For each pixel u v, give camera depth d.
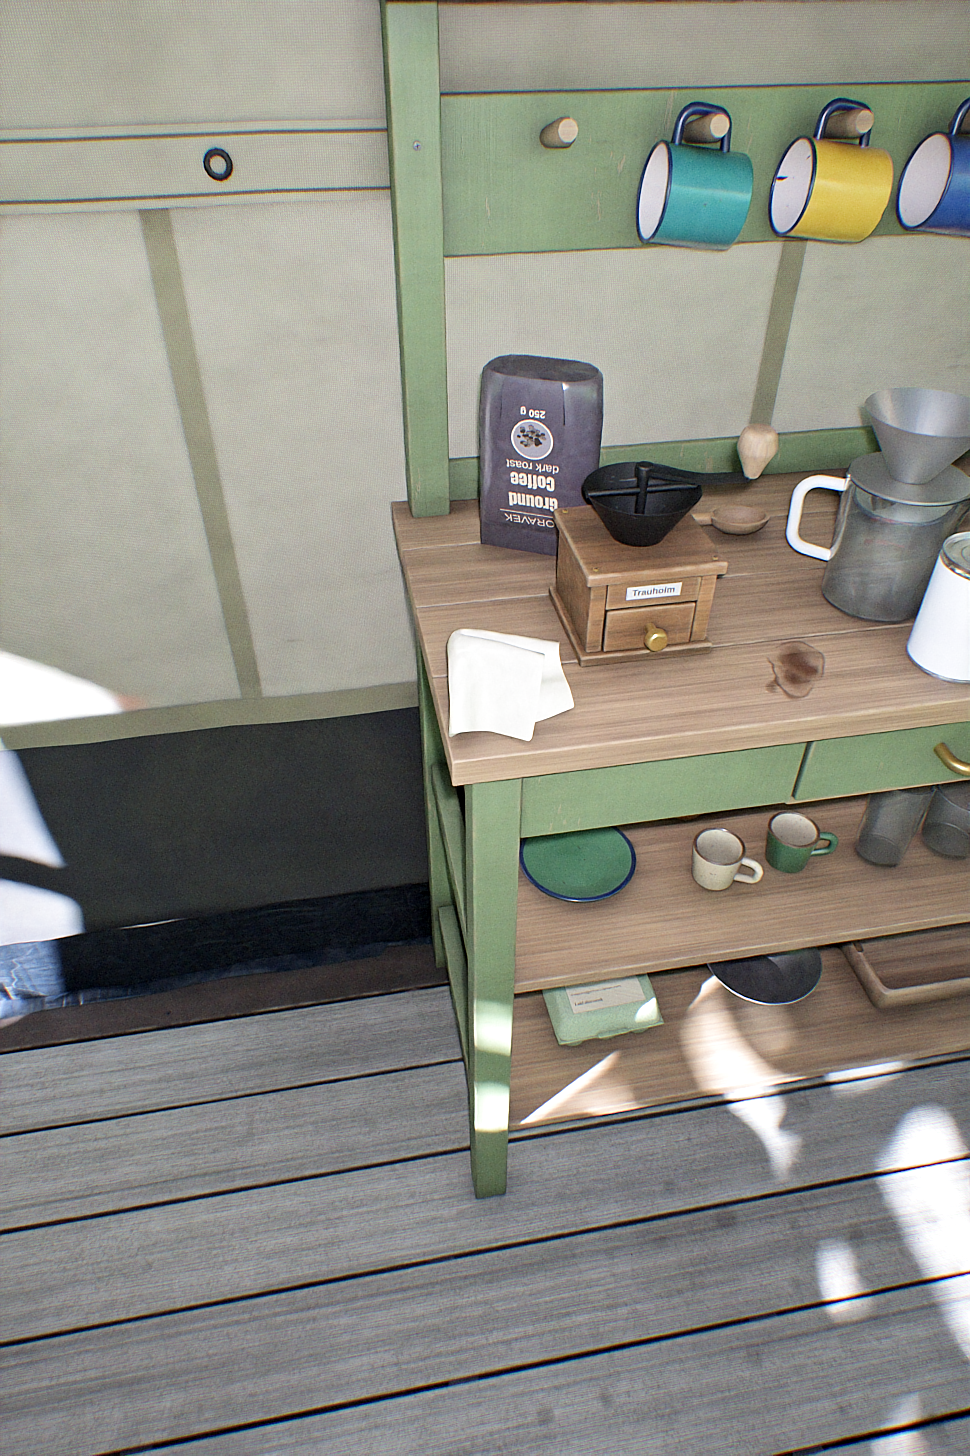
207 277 0.968
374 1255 1.300
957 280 1.119
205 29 0.832
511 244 0.939
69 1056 1.529
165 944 1.594
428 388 0.994
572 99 0.868
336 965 1.664
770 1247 1.308
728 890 1.142
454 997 1.419
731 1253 1.302
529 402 0.888
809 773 0.889
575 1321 1.238
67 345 0.980
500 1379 1.189
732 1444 1.138
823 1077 1.502
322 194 0.923
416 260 0.911
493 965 0.993
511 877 0.905
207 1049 1.539
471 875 0.908
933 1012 1.377
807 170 0.940
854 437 1.159
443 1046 1.543
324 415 1.082
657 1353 1.211
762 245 1.059
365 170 0.915
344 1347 1.216
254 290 0.988
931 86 0.916
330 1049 1.539
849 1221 1.334
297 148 0.896
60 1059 1.525
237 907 1.586
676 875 1.160
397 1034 1.560
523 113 0.868
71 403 1.020
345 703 1.347
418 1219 1.336
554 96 0.864
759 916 1.112
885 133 0.935
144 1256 1.299
